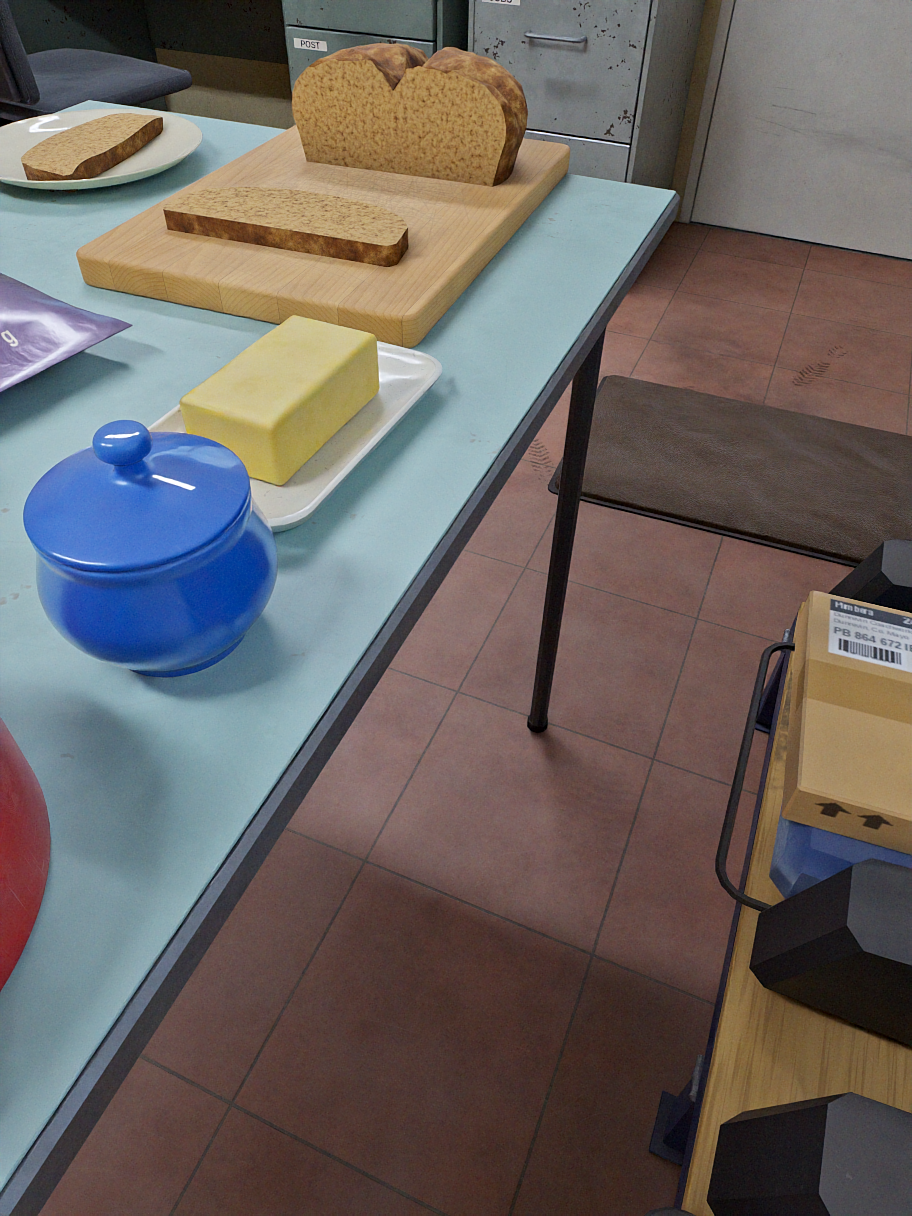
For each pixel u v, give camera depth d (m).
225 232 0.569
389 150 0.660
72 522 0.279
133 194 0.690
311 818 1.102
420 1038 0.913
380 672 0.353
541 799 1.128
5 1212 0.208
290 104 2.822
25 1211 0.215
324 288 0.521
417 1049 0.905
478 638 1.334
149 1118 0.854
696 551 1.491
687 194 2.516
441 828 1.095
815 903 0.667
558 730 1.210
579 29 1.818
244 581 0.301
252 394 0.396
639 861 1.067
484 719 1.221
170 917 0.259
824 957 0.634
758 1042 0.713
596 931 1.001
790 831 0.727
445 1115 0.861
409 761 1.168
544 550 1.486
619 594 1.410
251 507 0.310
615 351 1.997
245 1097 0.869
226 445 0.398
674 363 1.961
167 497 0.285
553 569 0.985
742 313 2.150
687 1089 0.795
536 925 1.005
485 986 0.954
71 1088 0.227
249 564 0.303
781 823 0.772
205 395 0.395
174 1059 0.894
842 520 1.535
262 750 0.304
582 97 1.904
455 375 0.492
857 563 1.468
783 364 1.968
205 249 0.560
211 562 0.288
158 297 0.551
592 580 1.433
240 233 0.565
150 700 0.319
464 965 0.970
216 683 0.325
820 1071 0.697
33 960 0.249
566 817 1.110
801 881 0.710
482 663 1.297
